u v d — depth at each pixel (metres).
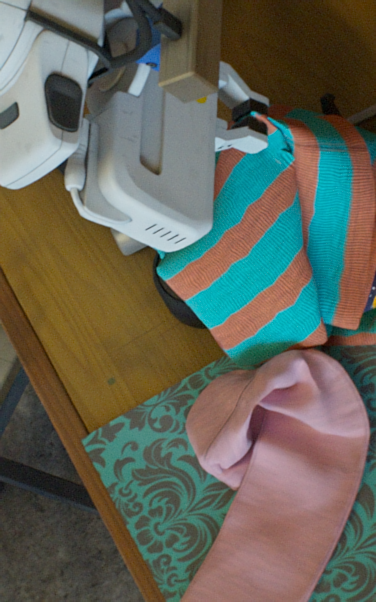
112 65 0.886
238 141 0.976
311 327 1.005
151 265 1.107
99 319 1.099
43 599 1.987
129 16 0.940
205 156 0.934
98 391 1.074
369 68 1.135
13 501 2.058
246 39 1.174
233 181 0.997
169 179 0.912
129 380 1.071
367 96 1.125
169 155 0.918
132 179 0.895
